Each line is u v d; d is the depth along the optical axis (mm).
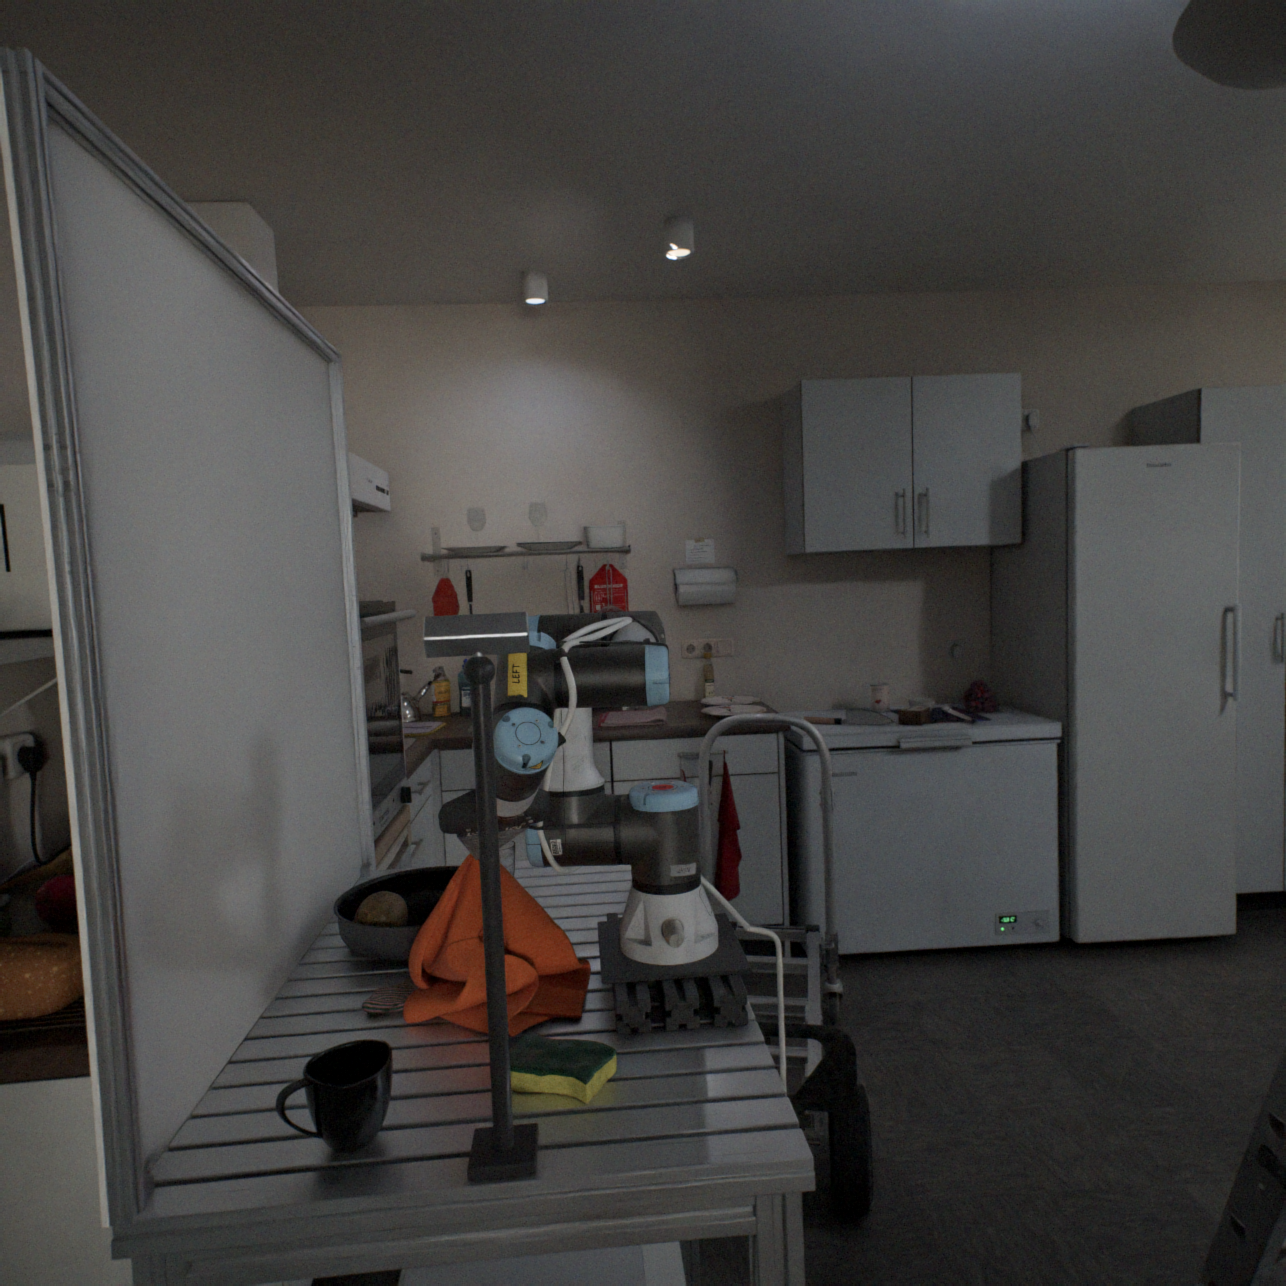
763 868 3260
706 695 3738
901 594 3811
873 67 2041
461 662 3717
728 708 3446
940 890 3274
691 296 3629
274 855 1191
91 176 813
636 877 1136
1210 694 3240
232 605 1085
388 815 2261
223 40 1853
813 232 3003
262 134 2229
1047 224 3038
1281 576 3470
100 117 2134
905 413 3422
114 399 829
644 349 3667
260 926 1130
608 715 3361
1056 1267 1859
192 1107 924
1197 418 3423
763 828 3248
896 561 3799
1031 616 3489
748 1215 819
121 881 801
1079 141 2452
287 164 2387
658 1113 881
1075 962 3225
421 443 3640
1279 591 3474
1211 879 3293
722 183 2598
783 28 1880
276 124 2184
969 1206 2036
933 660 3842
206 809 984
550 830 1120
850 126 2302
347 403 3610
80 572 722
